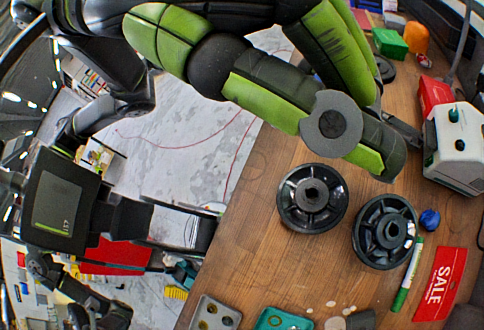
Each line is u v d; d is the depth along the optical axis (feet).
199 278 0.991
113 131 12.190
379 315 0.452
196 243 3.222
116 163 9.123
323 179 0.851
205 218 3.541
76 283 0.834
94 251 2.909
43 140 18.888
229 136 5.665
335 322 0.555
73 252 0.936
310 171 0.890
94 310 0.444
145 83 0.724
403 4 1.102
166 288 3.928
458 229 0.360
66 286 0.706
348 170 0.888
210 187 5.147
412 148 0.681
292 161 1.070
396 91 0.885
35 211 0.643
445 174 0.452
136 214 2.285
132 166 7.869
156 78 12.374
